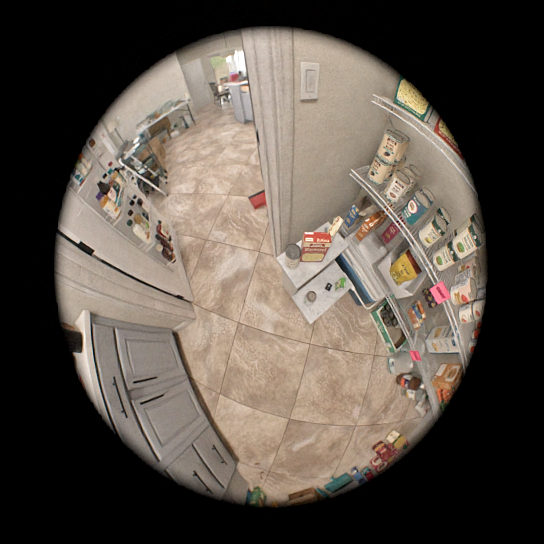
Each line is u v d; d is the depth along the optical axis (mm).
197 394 972
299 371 1009
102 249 417
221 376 1030
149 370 614
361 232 739
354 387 904
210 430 724
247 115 2273
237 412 913
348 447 688
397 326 969
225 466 538
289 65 194
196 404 803
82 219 303
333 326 1104
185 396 762
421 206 342
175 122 3037
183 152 2385
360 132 490
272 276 1294
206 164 2036
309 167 564
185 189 1860
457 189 295
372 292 852
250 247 1410
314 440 769
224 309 1227
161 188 1993
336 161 602
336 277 989
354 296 1109
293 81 246
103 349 377
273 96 271
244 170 1848
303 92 279
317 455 702
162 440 369
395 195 436
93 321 389
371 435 692
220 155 2088
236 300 1246
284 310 1187
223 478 433
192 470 347
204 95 3607
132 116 1981
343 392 903
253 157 1954
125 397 355
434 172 383
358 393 879
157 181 1707
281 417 881
